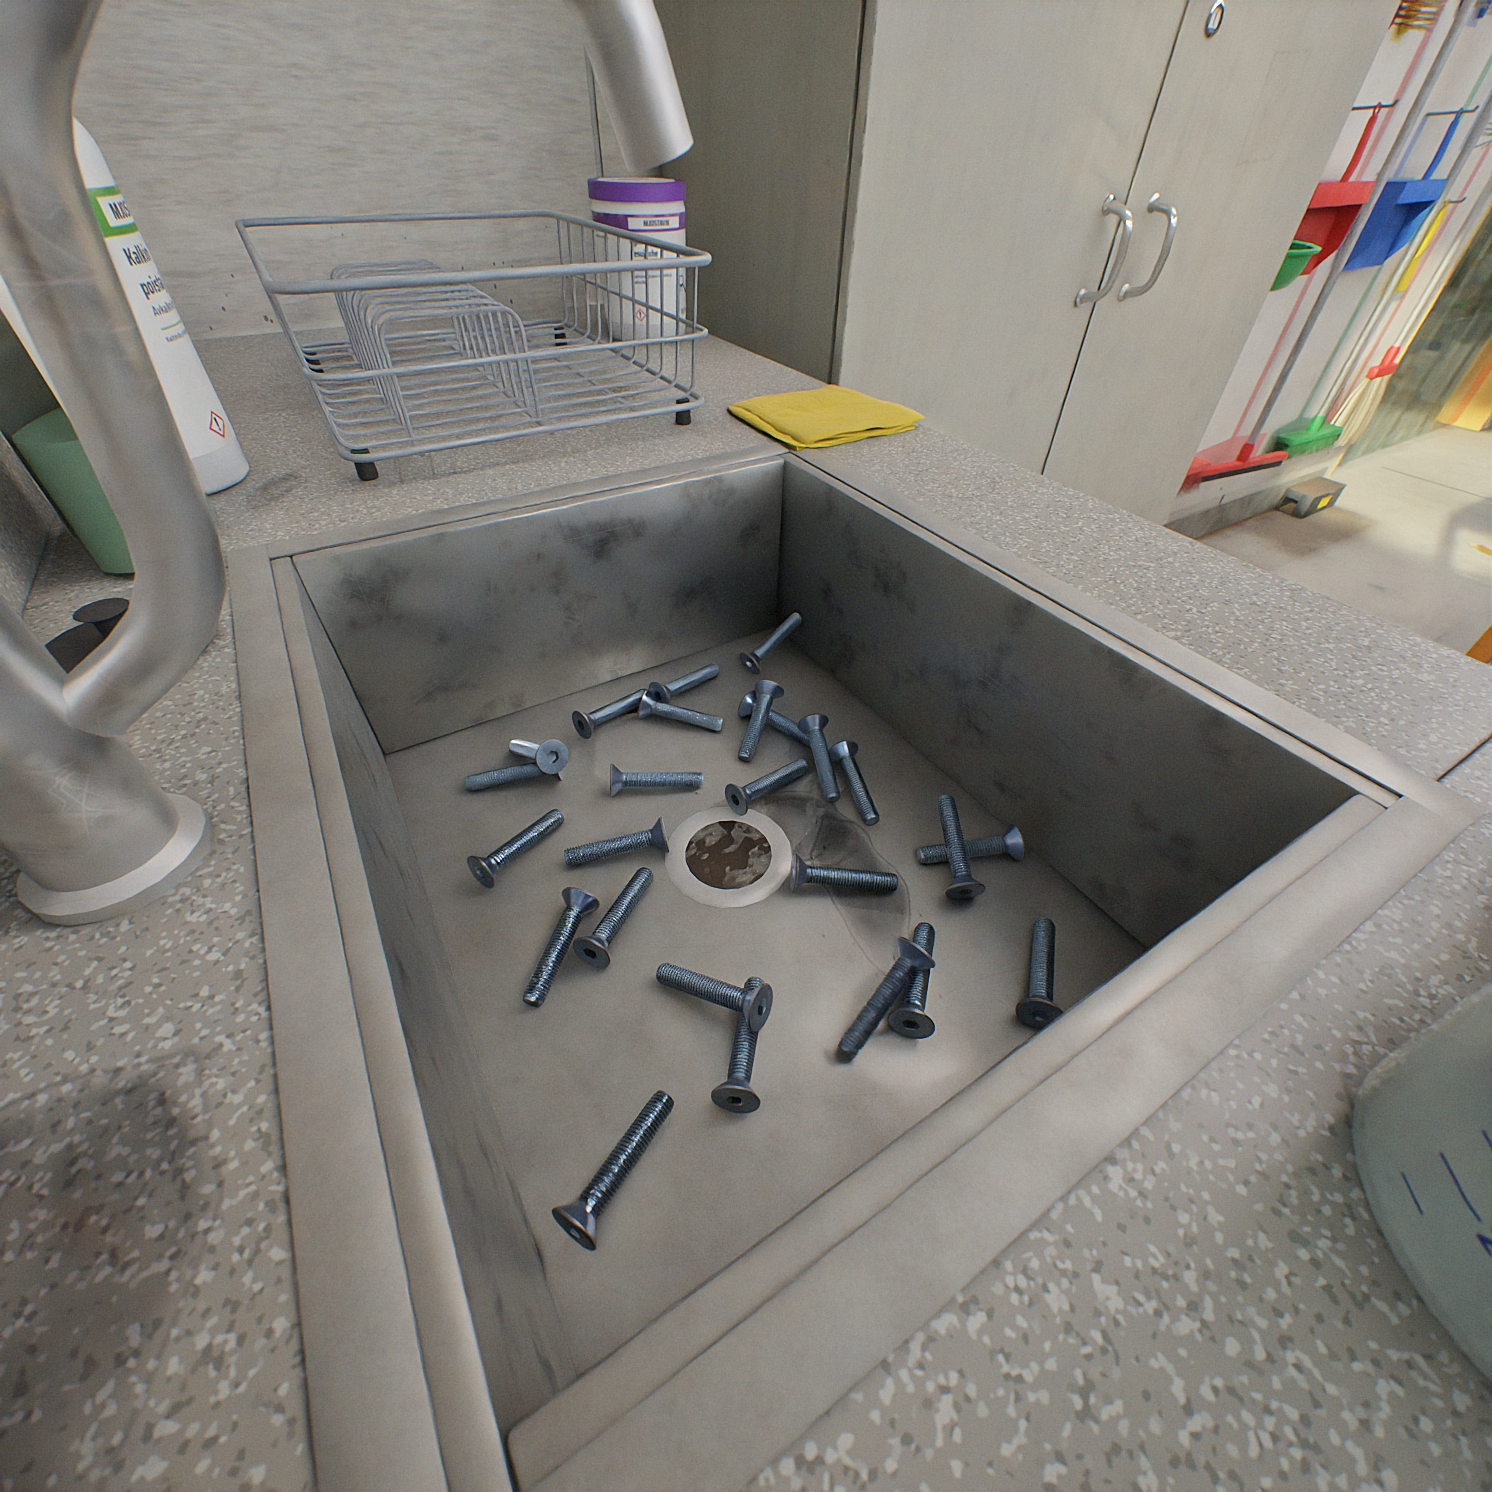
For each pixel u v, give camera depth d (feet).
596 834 1.493
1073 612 1.231
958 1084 1.116
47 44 0.433
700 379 2.312
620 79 0.595
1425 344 16.482
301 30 2.394
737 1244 0.951
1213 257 3.345
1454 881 0.800
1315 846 0.834
